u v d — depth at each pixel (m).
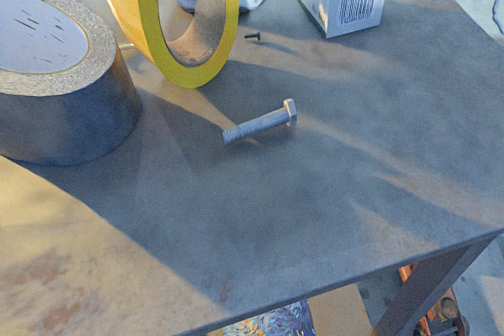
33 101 0.224
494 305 1.183
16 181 0.248
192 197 0.255
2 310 0.203
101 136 0.258
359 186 0.276
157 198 0.252
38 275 0.214
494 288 1.219
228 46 0.327
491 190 0.287
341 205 0.264
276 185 0.269
